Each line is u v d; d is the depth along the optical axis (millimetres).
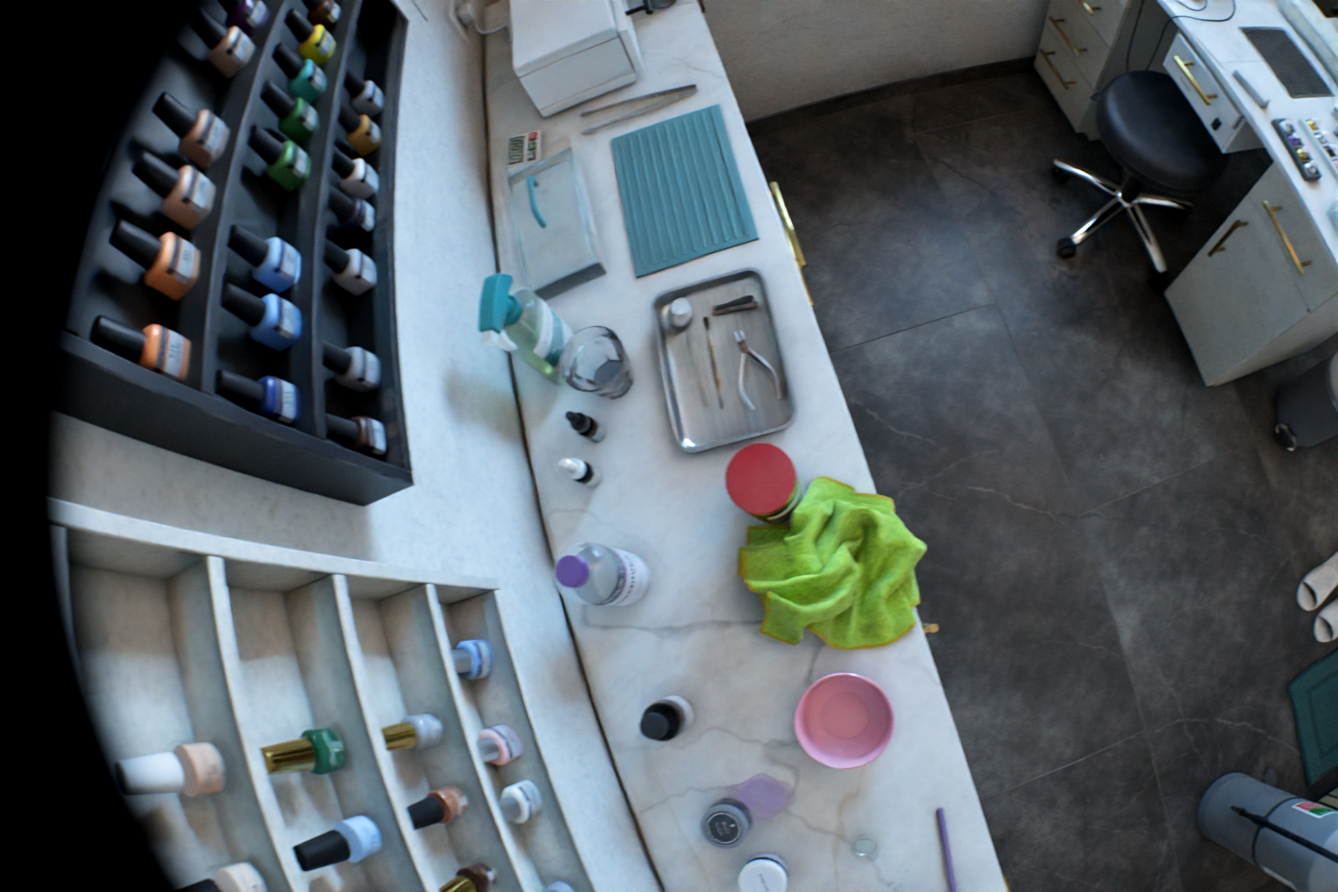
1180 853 1510
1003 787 1593
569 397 920
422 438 642
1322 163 1043
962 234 1883
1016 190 1903
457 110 925
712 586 860
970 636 1675
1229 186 1879
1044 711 1625
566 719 758
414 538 573
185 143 276
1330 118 1065
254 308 353
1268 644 1607
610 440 904
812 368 906
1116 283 1830
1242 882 1466
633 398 913
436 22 864
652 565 869
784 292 929
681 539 873
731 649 843
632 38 923
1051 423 1765
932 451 1769
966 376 1802
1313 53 1105
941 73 1924
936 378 1805
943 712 813
